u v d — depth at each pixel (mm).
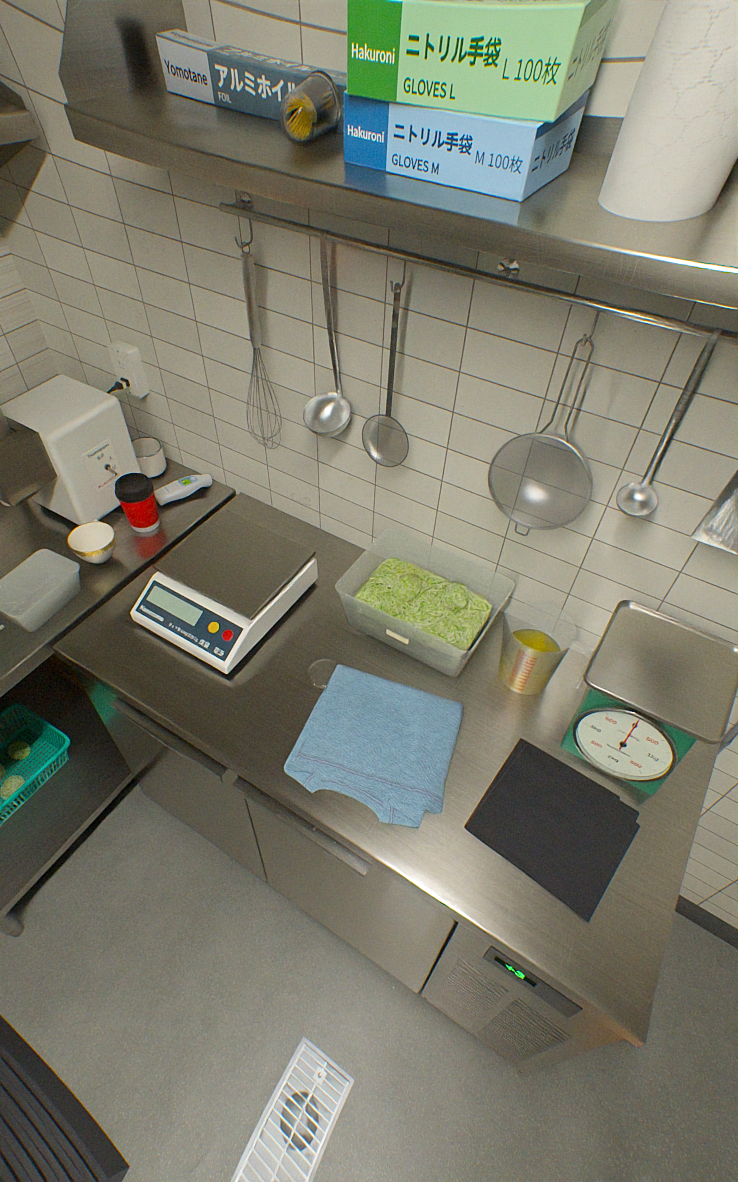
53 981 1640
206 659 1233
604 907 970
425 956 1270
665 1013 1614
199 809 1566
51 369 1708
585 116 747
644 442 948
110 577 1408
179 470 1665
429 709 1162
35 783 1748
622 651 1035
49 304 1549
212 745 1139
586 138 756
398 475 1267
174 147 782
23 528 1509
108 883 1792
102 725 1917
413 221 675
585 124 750
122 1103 1495
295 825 1098
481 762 1123
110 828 1893
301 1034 1567
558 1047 1156
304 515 1529
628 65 714
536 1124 1479
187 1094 1499
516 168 649
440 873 998
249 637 1235
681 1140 1490
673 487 968
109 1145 1457
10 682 1253
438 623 1210
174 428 1596
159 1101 1494
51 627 1314
